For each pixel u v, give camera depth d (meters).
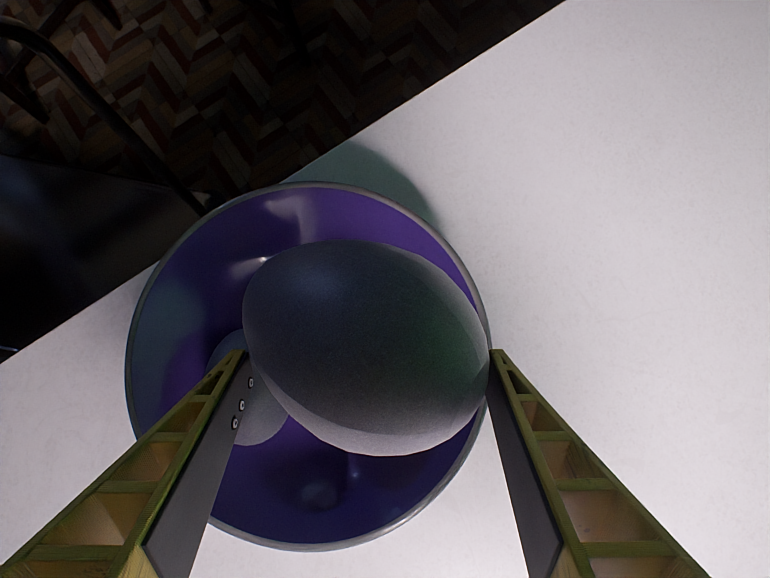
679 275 0.346
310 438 0.311
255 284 0.119
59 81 1.394
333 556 0.319
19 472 0.336
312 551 0.254
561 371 0.336
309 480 0.291
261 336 0.110
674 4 0.385
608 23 0.384
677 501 0.319
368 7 1.405
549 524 0.076
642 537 0.076
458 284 0.282
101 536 0.082
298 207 0.301
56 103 1.381
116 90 1.382
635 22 0.383
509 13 1.386
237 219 0.296
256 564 0.320
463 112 0.374
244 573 0.319
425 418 0.099
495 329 0.343
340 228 0.310
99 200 1.101
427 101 0.376
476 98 0.376
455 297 0.109
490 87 0.377
